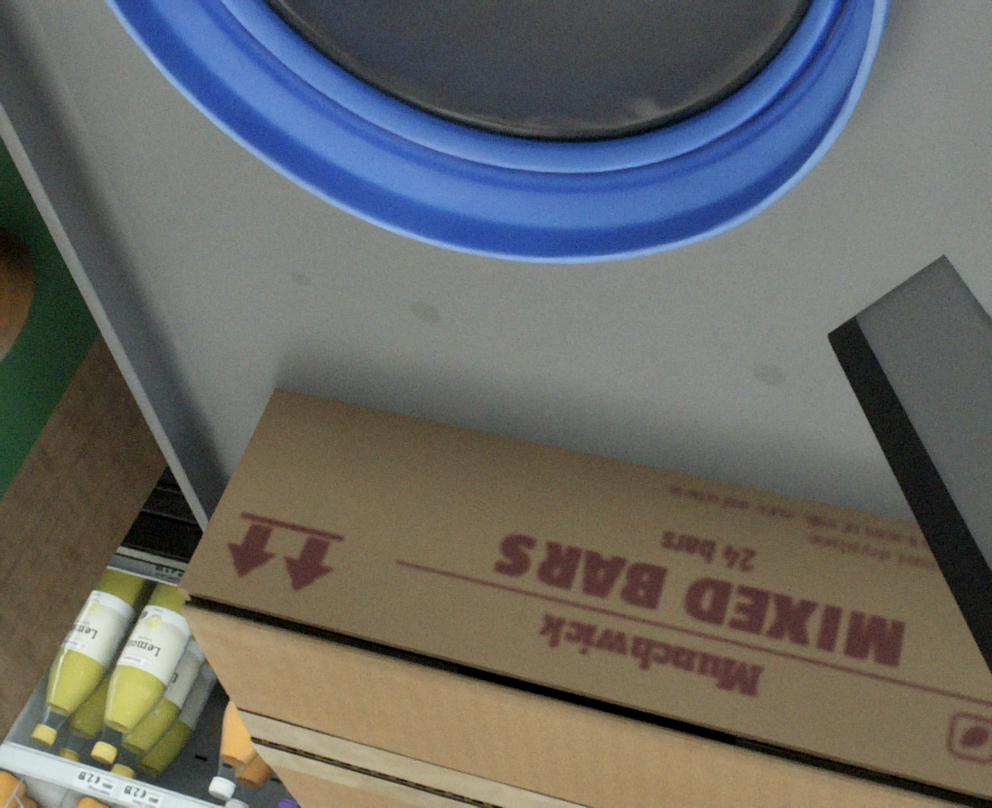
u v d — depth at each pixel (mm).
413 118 366
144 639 2081
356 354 482
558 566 463
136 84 403
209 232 451
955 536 53
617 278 405
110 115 418
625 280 405
